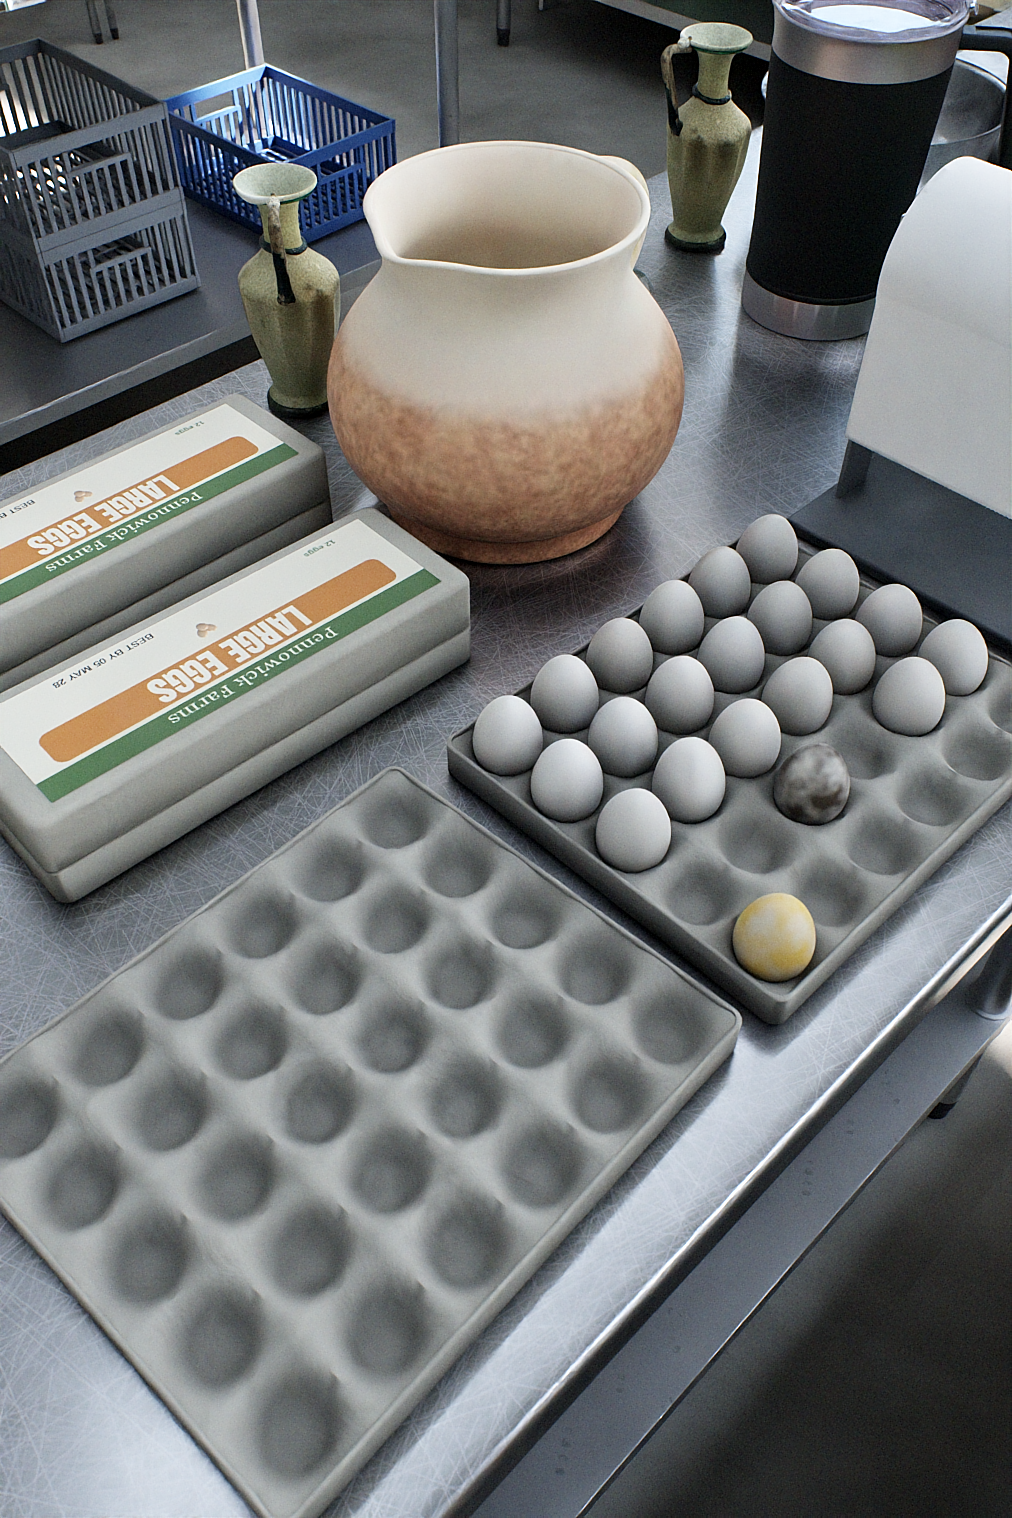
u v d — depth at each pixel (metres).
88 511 0.852
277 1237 0.588
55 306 2.408
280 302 0.966
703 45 1.111
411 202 0.870
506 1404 0.554
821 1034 0.674
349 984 0.682
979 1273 1.481
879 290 0.808
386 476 0.862
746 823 0.749
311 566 0.817
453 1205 0.593
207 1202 0.604
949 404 0.814
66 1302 0.581
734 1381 1.401
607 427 0.833
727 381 1.093
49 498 0.861
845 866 0.721
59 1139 0.609
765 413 1.061
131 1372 0.562
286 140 2.851
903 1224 1.517
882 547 0.929
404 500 0.870
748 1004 0.678
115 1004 0.658
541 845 0.754
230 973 0.669
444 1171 0.597
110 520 0.846
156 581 0.854
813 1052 0.667
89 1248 0.575
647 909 0.702
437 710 0.830
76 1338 0.571
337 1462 0.518
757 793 0.750
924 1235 1.509
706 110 1.157
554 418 0.819
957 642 0.795
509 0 3.882
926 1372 1.409
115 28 3.952
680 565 0.930
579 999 0.680
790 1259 1.238
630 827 0.700
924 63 0.973
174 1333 0.557
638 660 0.800
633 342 0.843
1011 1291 1.468
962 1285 1.471
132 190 2.271
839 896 0.724
